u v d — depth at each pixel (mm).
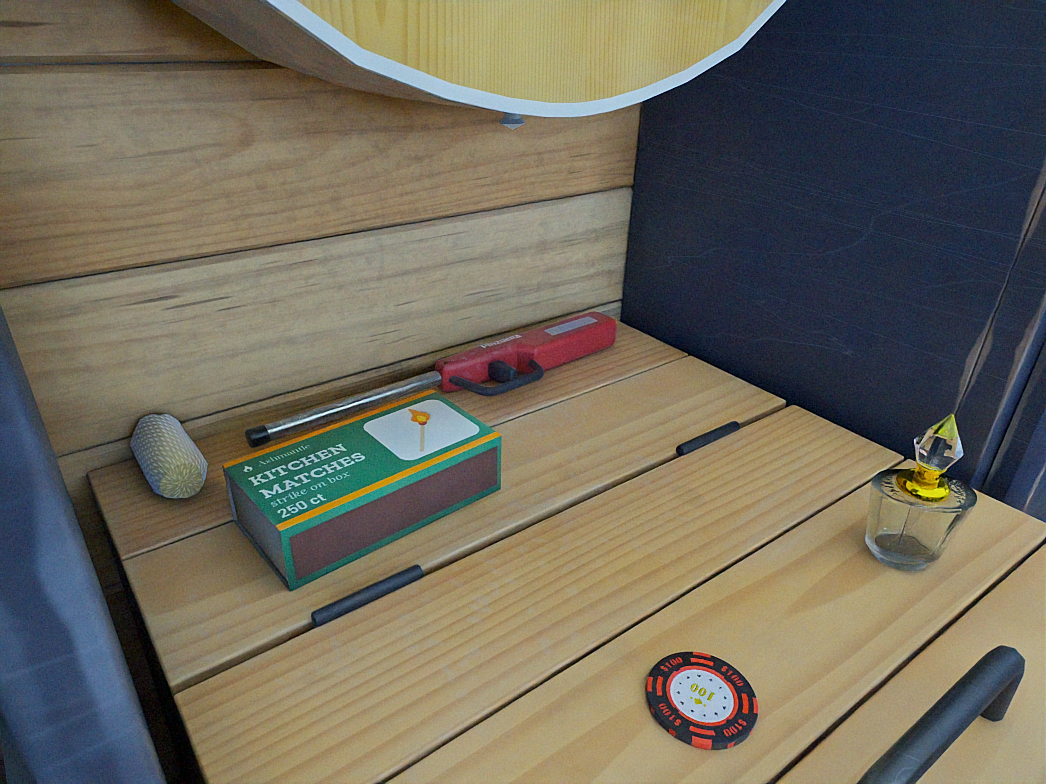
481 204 468
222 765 243
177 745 411
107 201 342
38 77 310
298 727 256
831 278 434
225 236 381
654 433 431
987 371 379
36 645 95
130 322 370
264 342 418
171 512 357
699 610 308
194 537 341
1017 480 402
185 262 376
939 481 320
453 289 483
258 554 332
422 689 270
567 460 404
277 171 383
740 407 461
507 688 271
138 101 334
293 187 391
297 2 214
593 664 282
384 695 268
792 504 374
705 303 517
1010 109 340
